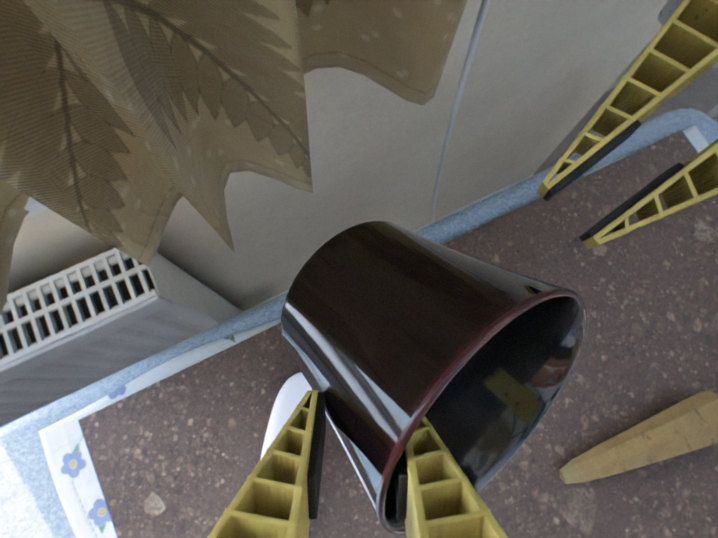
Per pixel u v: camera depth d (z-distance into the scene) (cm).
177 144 25.5
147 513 31.6
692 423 31.0
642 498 32.4
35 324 47.7
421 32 31.2
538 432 33.4
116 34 18.5
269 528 9.0
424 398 10.3
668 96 14.3
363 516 31.8
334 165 64.0
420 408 10.3
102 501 32.0
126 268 49.8
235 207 61.7
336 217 83.6
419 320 11.6
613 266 36.6
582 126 139.1
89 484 32.2
